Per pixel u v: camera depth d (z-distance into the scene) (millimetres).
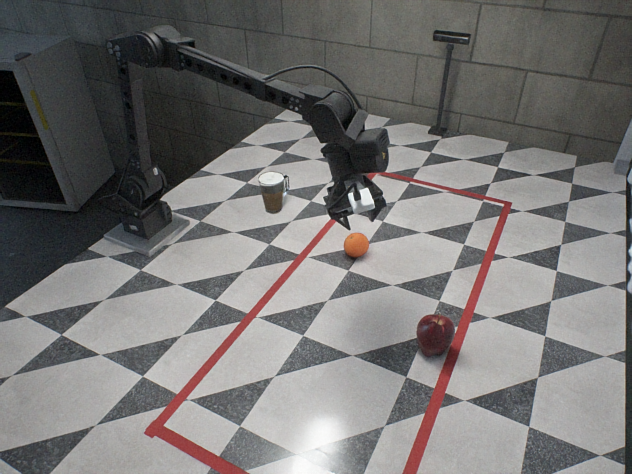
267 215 1398
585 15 1494
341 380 945
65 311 1092
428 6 1691
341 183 886
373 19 1805
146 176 1176
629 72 1523
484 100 1782
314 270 1205
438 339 936
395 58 1849
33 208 2736
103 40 2520
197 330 1048
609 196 1481
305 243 1293
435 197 1475
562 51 1577
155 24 2300
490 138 1851
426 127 1878
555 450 831
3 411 890
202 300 1121
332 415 884
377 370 964
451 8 1660
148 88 2563
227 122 2437
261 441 844
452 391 925
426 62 1803
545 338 1030
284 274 1193
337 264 1224
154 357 989
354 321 1069
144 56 921
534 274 1194
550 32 1563
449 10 1666
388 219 1382
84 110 2681
